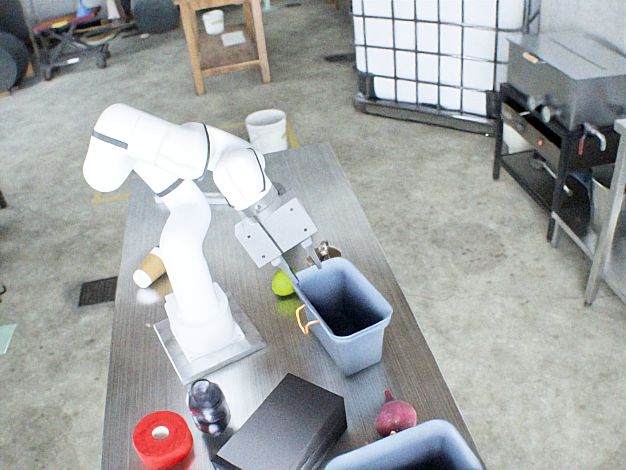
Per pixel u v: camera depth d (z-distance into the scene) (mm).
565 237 2700
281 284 1265
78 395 2208
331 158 1807
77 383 2263
